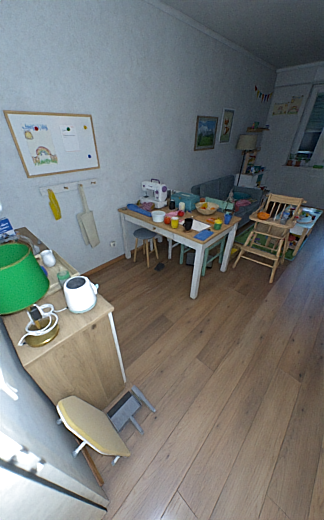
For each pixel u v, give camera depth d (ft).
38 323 2.533
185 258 9.339
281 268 8.614
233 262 9.028
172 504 3.194
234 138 12.412
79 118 5.707
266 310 6.616
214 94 9.474
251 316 6.406
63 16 4.652
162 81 7.199
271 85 13.114
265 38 8.492
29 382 2.556
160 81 7.141
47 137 5.333
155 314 6.503
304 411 4.237
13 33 4.205
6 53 4.246
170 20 6.518
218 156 11.910
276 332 5.893
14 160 5.060
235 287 7.592
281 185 15.669
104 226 7.914
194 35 7.395
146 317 6.401
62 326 2.768
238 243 10.540
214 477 3.440
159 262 8.751
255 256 9.446
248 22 7.219
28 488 1.287
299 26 7.527
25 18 4.242
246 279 7.994
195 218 7.085
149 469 3.526
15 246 2.185
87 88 5.588
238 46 9.227
